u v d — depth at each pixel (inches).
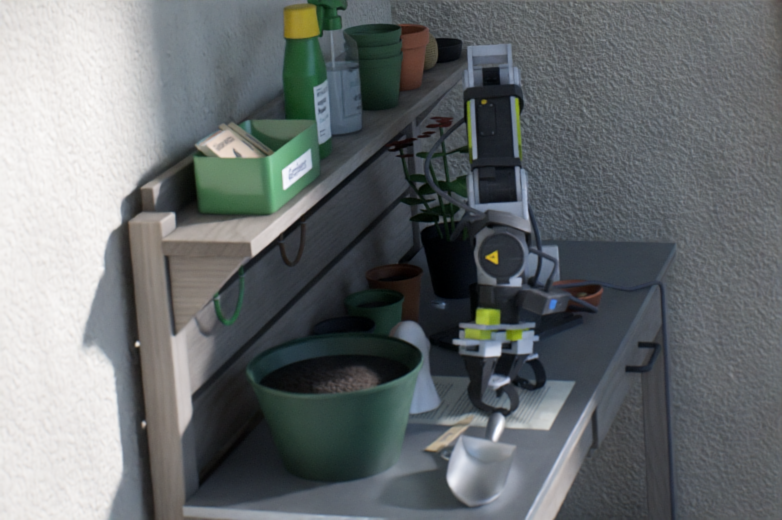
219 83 114.01
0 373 89.43
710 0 137.99
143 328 101.09
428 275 135.62
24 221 91.77
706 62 138.83
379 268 127.35
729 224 140.39
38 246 93.02
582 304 122.28
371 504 100.20
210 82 112.76
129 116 102.59
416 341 111.33
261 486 103.28
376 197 134.14
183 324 100.77
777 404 141.70
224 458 109.69
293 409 101.79
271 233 100.73
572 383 114.37
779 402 141.63
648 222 142.02
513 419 109.73
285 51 112.58
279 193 103.30
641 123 140.90
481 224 107.92
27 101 92.22
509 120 113.58
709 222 140.77
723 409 142.89
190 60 110.13
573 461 111.54
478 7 142.78
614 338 121.16
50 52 94.45
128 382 102.01
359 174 130.89
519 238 108.82
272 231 100.87
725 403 142.77
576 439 108.28
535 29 141.88
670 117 140.23
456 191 127.39
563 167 143.09
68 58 96.20
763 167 138.99
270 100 121.59
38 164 93.14
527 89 142.82
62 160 95.45
